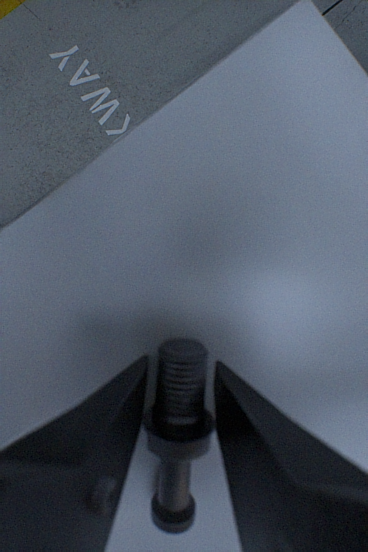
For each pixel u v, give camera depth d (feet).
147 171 0.369
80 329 0.367
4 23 3.142
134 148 0.369
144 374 0.310
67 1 3.155
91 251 0.368
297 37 0.373
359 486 0.171
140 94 3.168
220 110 0.371
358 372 0.374
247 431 0.236
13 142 3.142
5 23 3.143
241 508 0.244
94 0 3.161
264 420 0.231
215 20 3.184
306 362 0.372
